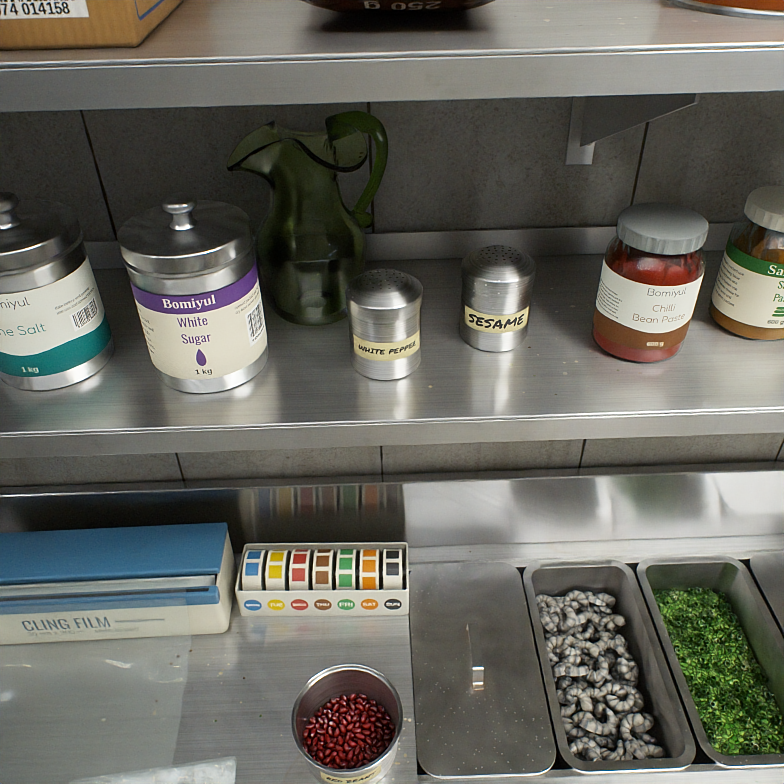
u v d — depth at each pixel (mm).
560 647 1085
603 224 852
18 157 783
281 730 937
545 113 770
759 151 803
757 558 1140
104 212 825
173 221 613
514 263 668
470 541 1162
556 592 1168
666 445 1077
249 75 454
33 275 609
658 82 463
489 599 1089
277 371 693
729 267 701
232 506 1096
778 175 821
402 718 873
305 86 459
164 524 1116
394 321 637
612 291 664
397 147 788
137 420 639
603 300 681
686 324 674
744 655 1082
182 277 589
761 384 664
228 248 597
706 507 1129
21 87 454
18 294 612
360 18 525
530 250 861
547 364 694
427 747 917
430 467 1091
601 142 791
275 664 1011
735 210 846
